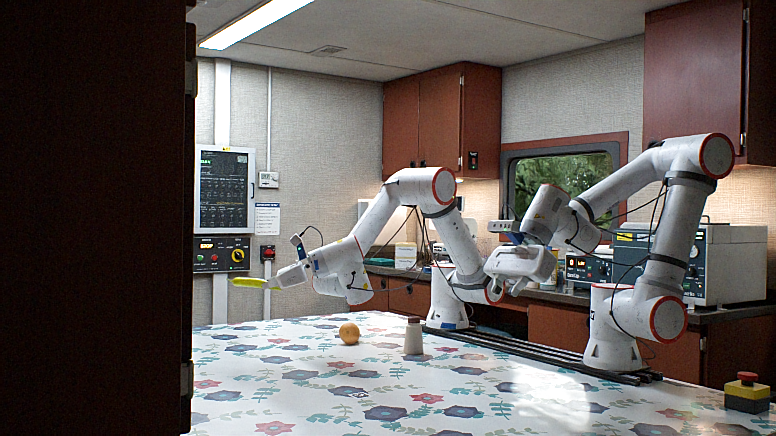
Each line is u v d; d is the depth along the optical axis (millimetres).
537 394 1583
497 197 4262
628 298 1678
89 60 626
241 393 1550
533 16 3117
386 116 4726
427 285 3901
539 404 1501
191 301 712
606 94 3570
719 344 2543
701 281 2578
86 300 628
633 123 3429
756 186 2910
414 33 3454
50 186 609
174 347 675
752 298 2750
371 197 4767
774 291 2824
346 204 4653
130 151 648
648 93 2977
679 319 1617
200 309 4090
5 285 591
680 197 1661
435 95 4259
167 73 666
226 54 4005
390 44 3694
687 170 1659
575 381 1710
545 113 3929
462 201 4026
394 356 1964
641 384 1691
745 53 2639
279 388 1598
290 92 4400
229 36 3481
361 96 4706
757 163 2675
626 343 1736
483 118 4150
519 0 2883
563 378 1739
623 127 3479
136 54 649
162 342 668
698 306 2679
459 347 2108
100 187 633
